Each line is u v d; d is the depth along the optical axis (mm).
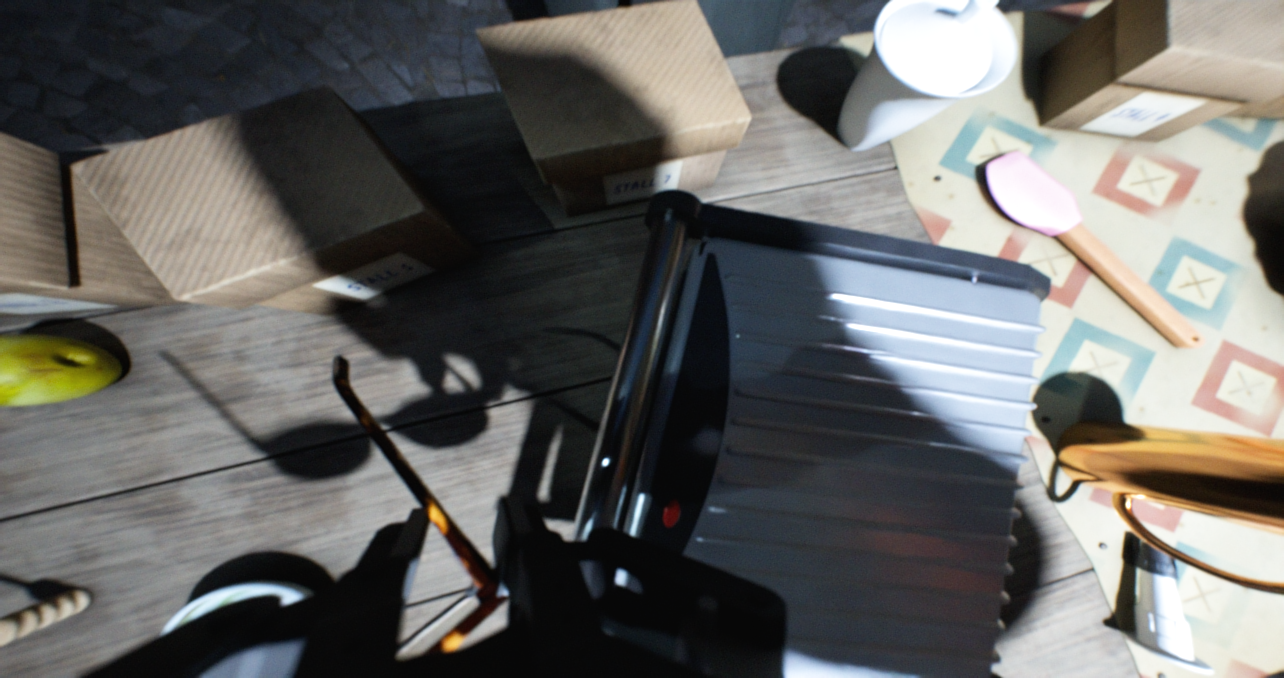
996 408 145
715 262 136
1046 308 260
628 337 128
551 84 167
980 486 142
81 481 198
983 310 148
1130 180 275
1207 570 185
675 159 194
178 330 208
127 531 198
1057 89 262
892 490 138
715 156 207
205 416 206
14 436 196
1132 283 256
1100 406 257
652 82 172
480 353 222
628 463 125
